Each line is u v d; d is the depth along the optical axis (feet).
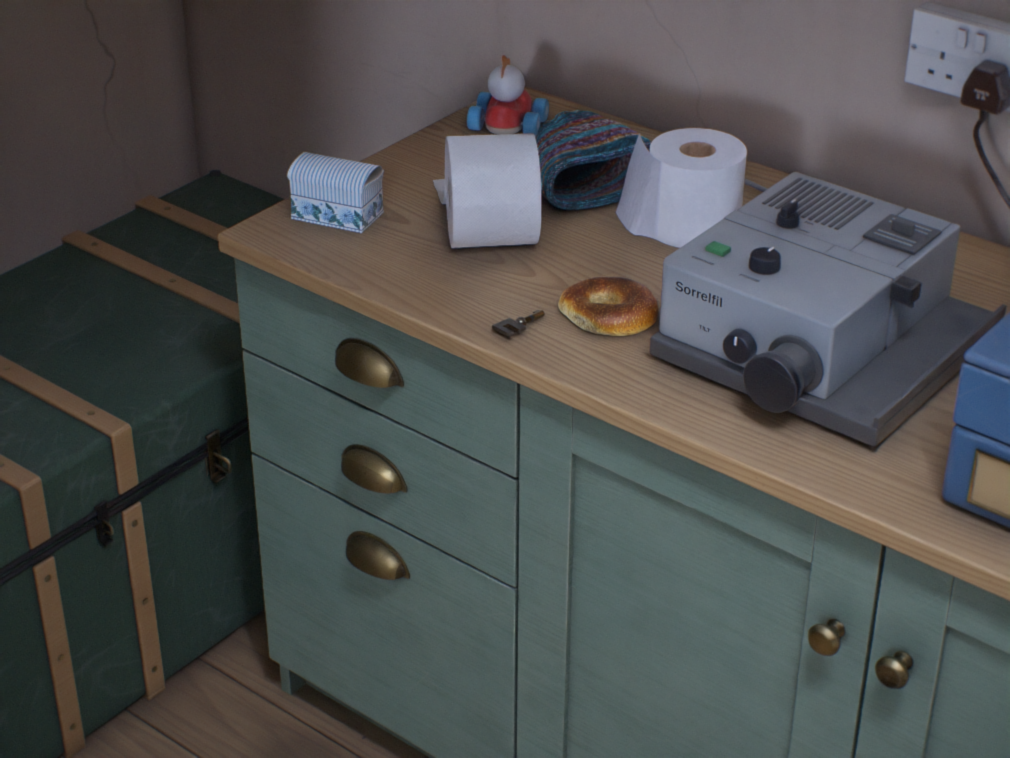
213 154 9.908
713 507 6.047
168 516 8.049
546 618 6.861
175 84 9.692
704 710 6.555
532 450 6.499
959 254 6.892
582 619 6.771
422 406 6.786
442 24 8.409
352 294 6.659
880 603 5.758
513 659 7.101
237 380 8.094
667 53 7.659
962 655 5.671
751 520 5.962
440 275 6.757
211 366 8.030
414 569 7.260
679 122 7.777
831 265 6.064
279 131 9.474
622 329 6.363
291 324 7.079
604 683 6.851
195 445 8.025
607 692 6.862
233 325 8.314
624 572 6.508
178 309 8.430
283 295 7.032
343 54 8.917
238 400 8.148
